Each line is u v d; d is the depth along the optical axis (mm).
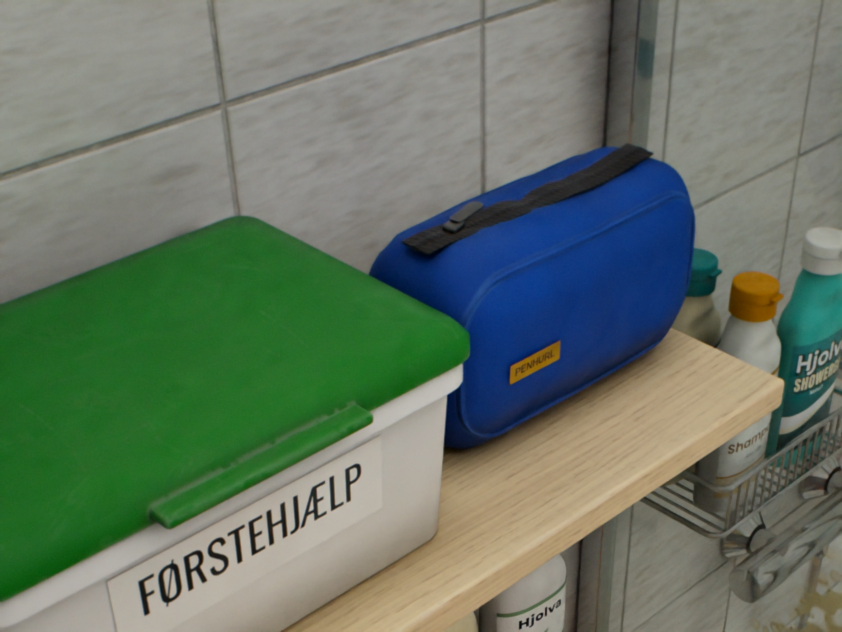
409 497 674
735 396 826
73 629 547
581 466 766
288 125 766
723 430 811
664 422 802
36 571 506
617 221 757
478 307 695
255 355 606
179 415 568
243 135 746
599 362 792
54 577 516
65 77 653
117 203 707
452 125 862
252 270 665
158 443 552
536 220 732
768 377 844
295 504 610
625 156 795
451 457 769
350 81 784
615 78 946
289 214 796
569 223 740
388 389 606
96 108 673
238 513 584
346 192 822
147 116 696
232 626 622
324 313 636
